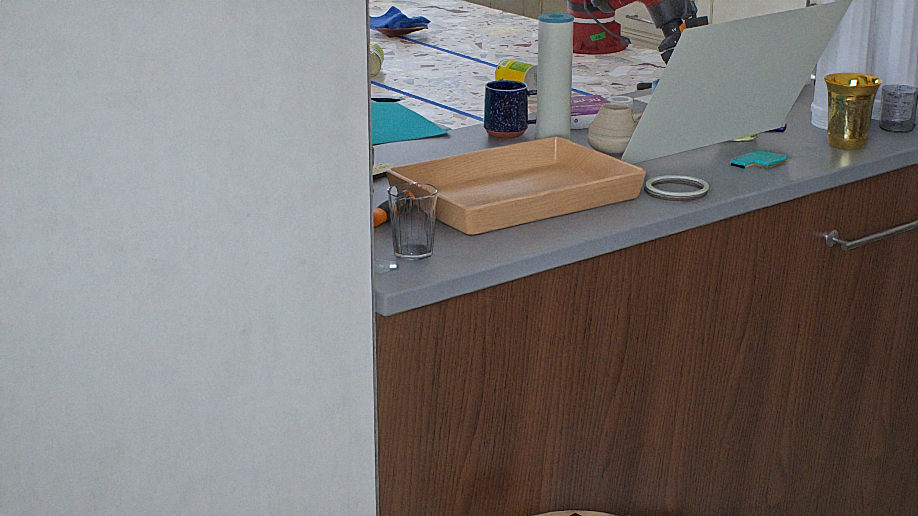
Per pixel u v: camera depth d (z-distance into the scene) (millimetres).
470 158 2597
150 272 1904
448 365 2263
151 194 1873
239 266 1984
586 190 2444
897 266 2918
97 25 1767
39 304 1821
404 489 2279
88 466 1927
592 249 2355
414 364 2221
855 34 2850
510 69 3876
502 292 2290
